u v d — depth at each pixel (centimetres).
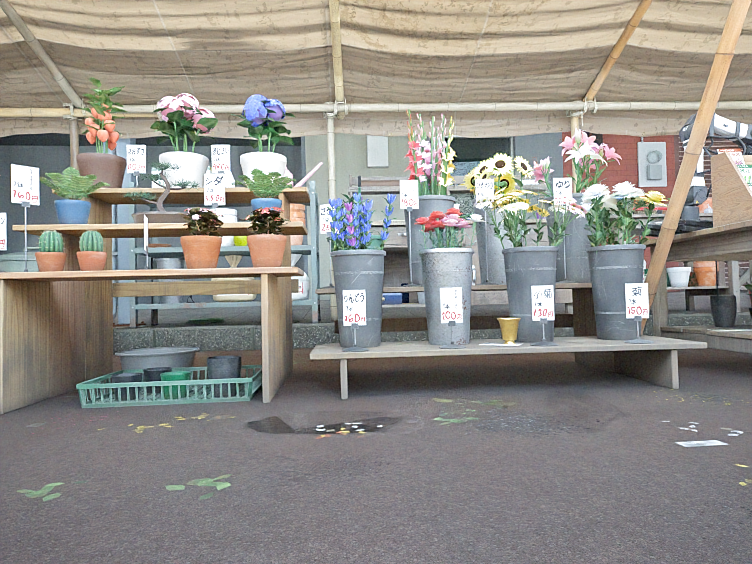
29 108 368.2
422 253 185.4
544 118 402.9
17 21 302.5
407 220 222.2
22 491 91.0
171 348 229.0
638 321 186.6
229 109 371.0
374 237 215.3
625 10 318.1
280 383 189.9
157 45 321.6
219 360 169.8
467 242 362.4
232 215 369.4
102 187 214.7
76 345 200.1
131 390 171.3
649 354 183.1
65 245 193.9
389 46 330.2
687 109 394.0
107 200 223.4
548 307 174.2
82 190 192.6
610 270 186.2
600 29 328.8
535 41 330.9
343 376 164.5
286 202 223.5
